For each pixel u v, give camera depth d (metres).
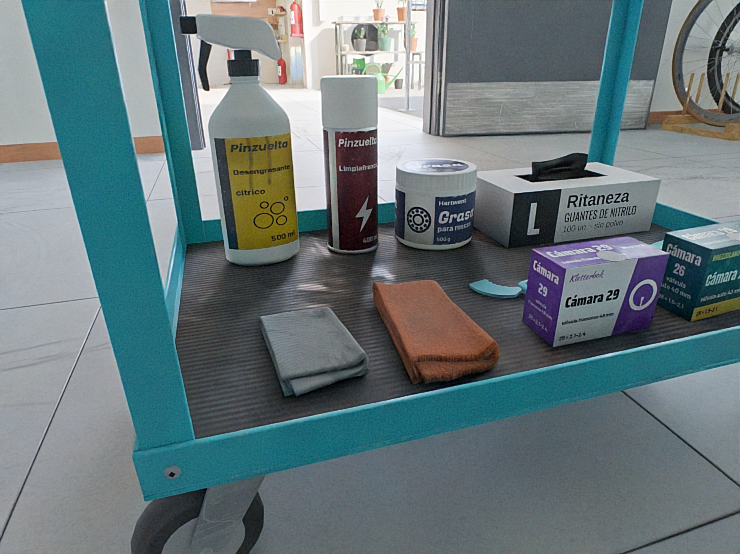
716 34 2.464
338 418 0.282
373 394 0.340
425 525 0.388
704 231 0.437
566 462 0.446
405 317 0.406
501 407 0.318
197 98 2.008
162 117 0.539
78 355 0.621
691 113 2.406
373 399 0.335
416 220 0.579
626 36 0.682
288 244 0.559
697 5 2.299
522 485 0.423
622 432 0.481
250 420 0.317
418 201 0.569
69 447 0.471
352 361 0.351
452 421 0.310
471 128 2.263
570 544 0.370
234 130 0.487
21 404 0.531
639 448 0.460
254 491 0.322
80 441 0.478
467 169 0.574
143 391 0.243
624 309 0.399
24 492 0.421
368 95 0.519
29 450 0.467
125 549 0.371
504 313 0.445
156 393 0.246
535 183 0.609
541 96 2.252
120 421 0.505
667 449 0.459
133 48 1.838
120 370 0.235
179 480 0.266
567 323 0.386
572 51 2.190
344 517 0.396
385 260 0.565
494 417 0.320
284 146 0.517
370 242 0.589
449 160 0.623
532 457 0.453
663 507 0.399
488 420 0.320
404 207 0.586
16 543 0.375
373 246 0.596
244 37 0.470
